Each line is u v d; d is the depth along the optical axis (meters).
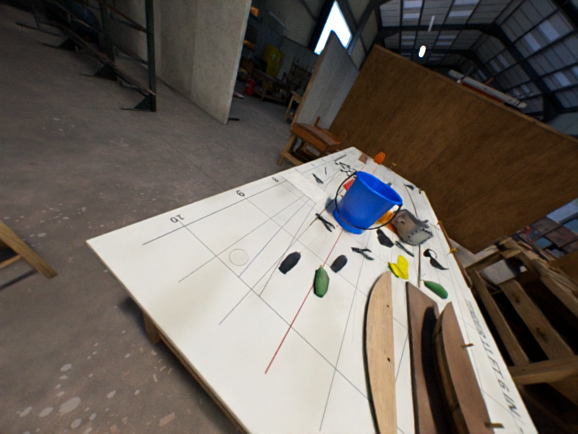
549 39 12.087
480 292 2.449
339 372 0.455
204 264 0.512
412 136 3.881
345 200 0.950
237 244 0.609
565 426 1.591
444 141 3.660
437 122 3.607
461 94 3.311
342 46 5.157
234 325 0.434
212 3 2.723
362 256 0.862
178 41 3.284
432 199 4.123
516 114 3.085
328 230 0.894
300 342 0.468
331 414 0.389
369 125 4.193
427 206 2.181
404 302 0.748
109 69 2.803
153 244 0.493
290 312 0.514
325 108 7.009
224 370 0.369
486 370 0.665
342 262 0.701
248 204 0.788
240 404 0.343
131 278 0.416
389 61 3.623
